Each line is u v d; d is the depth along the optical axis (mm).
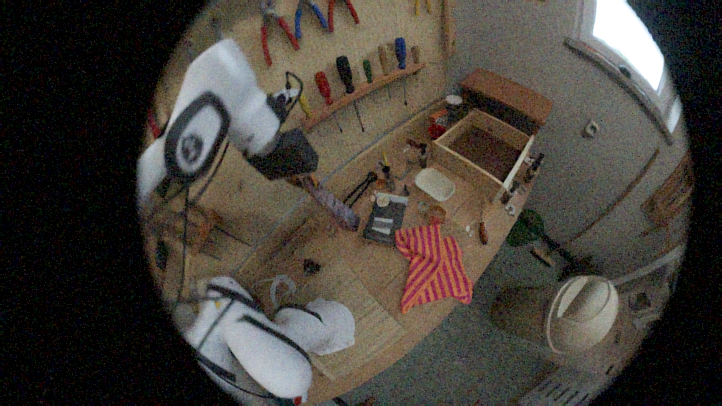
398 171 703
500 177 647
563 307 387
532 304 582
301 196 524
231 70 81
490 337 904
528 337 501
